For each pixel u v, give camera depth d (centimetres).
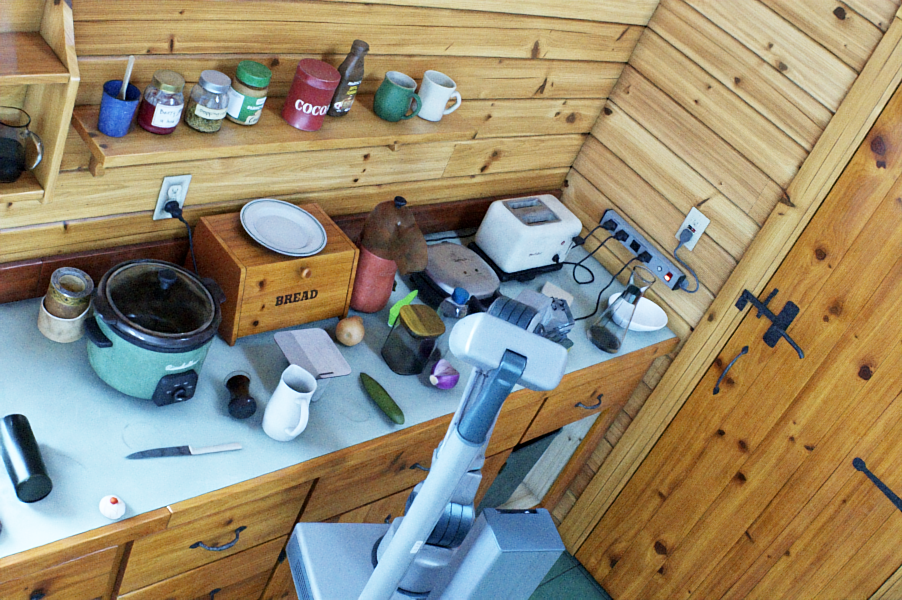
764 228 287.9
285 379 212.3
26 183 178.9
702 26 292.4
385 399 232.7
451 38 251.8
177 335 197.7
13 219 200.0
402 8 233.4
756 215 291.2
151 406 206.8
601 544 348.0
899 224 259.8
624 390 316.6
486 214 296.1
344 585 196.8
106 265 224.0
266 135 211.3
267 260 228.5
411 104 248.8
